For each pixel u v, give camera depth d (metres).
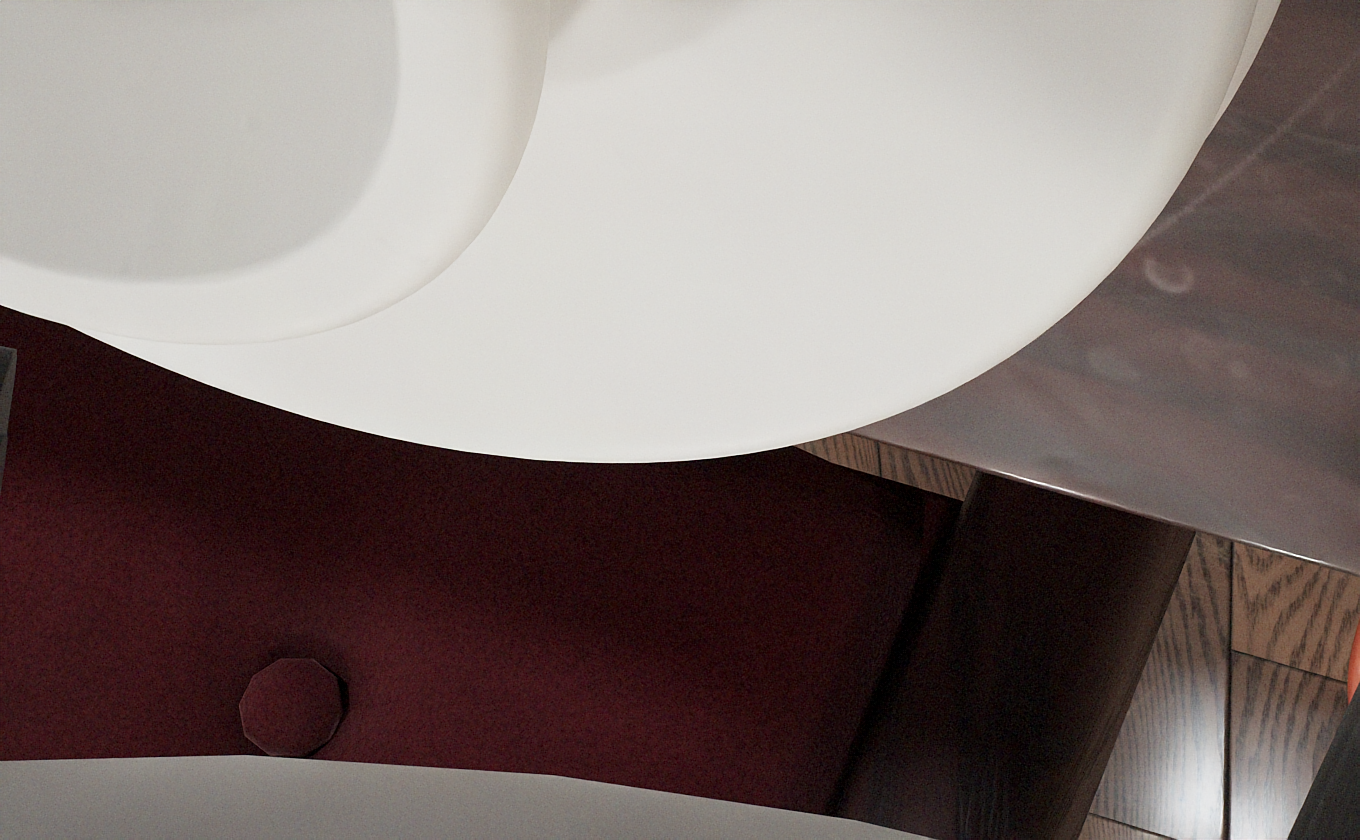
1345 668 1.425
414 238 0.151
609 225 0.172
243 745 0.614
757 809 0.063
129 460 0.632
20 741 0.609
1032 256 0.160
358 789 0.061
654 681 0.596
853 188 0.162
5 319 0.651
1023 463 0.334
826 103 0.158
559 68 0.164
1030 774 0.589
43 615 0.619
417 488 0.623
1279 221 0.295
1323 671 1.432
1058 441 0.329
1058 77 0.151
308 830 0.059
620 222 0.171
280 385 0.195
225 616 0.619
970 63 0.152
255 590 0.620
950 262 0.163
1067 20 0.148
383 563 0.619
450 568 0.613
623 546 0.609
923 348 0.168
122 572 0.621
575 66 0.164
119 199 0.165
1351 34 0.276
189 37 0.166
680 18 0.158
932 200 0.160
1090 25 0.148
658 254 0.172
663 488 0.614
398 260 0.152
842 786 0.612
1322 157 0.287
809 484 0.619
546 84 0.166
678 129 0.164
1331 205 0.291
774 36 0.156
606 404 0.183
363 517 0.623
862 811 0.591
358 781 0.061
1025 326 0.164
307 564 0.621
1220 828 1.548
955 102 0.155
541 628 0.603
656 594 0.603
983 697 0.597
